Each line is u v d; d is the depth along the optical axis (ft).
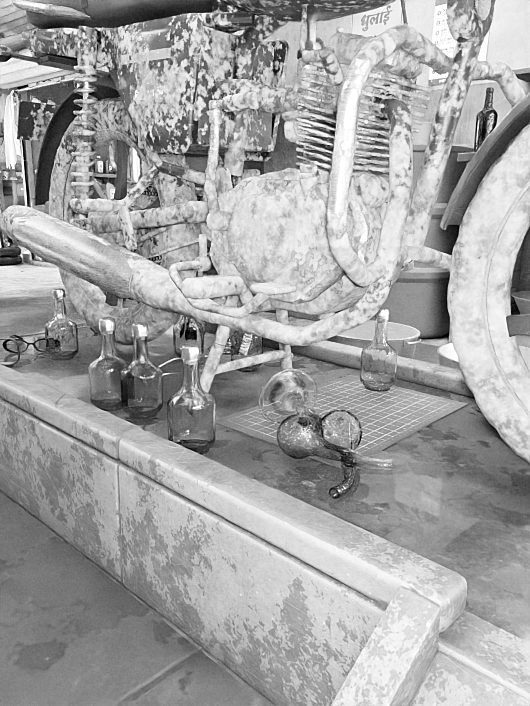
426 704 1.809
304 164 3.143
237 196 3.507
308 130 3.273
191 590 2.844
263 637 2.524
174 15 3.898
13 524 3.920
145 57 3.826
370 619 2.096
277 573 2.397
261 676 2.575
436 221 9.037
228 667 2.738
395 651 1.818
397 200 2.885
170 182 4.359
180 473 2.759
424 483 2.985
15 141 20.860
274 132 4.217
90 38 4.182
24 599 3.200
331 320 3.179
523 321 2.844
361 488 2.917
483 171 2.975
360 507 2.735
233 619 2.650
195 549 2.767
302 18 3.235
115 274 4.006
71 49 4.481
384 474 3.074
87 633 2.959
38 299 12.495
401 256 3.085
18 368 4.837
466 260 2.894
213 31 3.674
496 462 3.251
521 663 1.839
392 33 2.442
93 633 2.959
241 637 2.630
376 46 2.367
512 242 2.802
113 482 3.195
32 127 5.417
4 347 5.283
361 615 2.122
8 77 19.151
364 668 1.815
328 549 2.185
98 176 22.546
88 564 3.506
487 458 3.299
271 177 3.481
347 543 2.176
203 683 2.668
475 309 2.918
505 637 1.945
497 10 9.435
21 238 4.745
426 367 4.566
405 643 1.825
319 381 4.649
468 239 2.869
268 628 2.491
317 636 2.295
